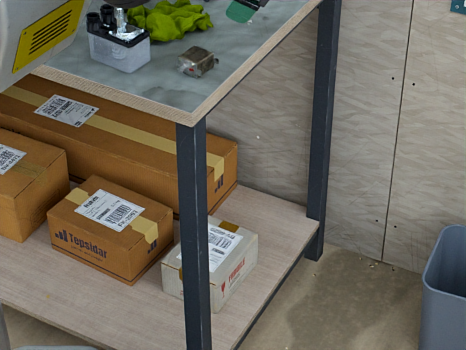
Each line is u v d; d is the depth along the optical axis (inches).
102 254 84.90
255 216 96.00
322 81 87.89
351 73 89.84
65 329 80.18
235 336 81.80
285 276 90.84
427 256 97.43
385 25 86.04
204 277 70.88
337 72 90.35
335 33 85.61
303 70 91.64
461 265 92.46
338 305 94.36
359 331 91.63
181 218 67.47
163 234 88.28
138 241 84.29
